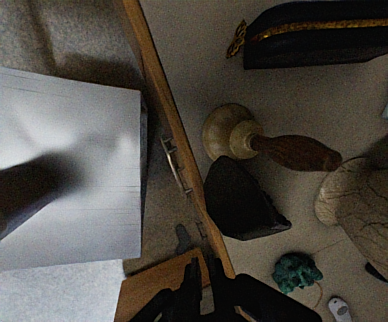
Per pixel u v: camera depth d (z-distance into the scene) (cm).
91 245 45.1
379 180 24.9
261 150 16.5
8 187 28.0
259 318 12.2
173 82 20.8
